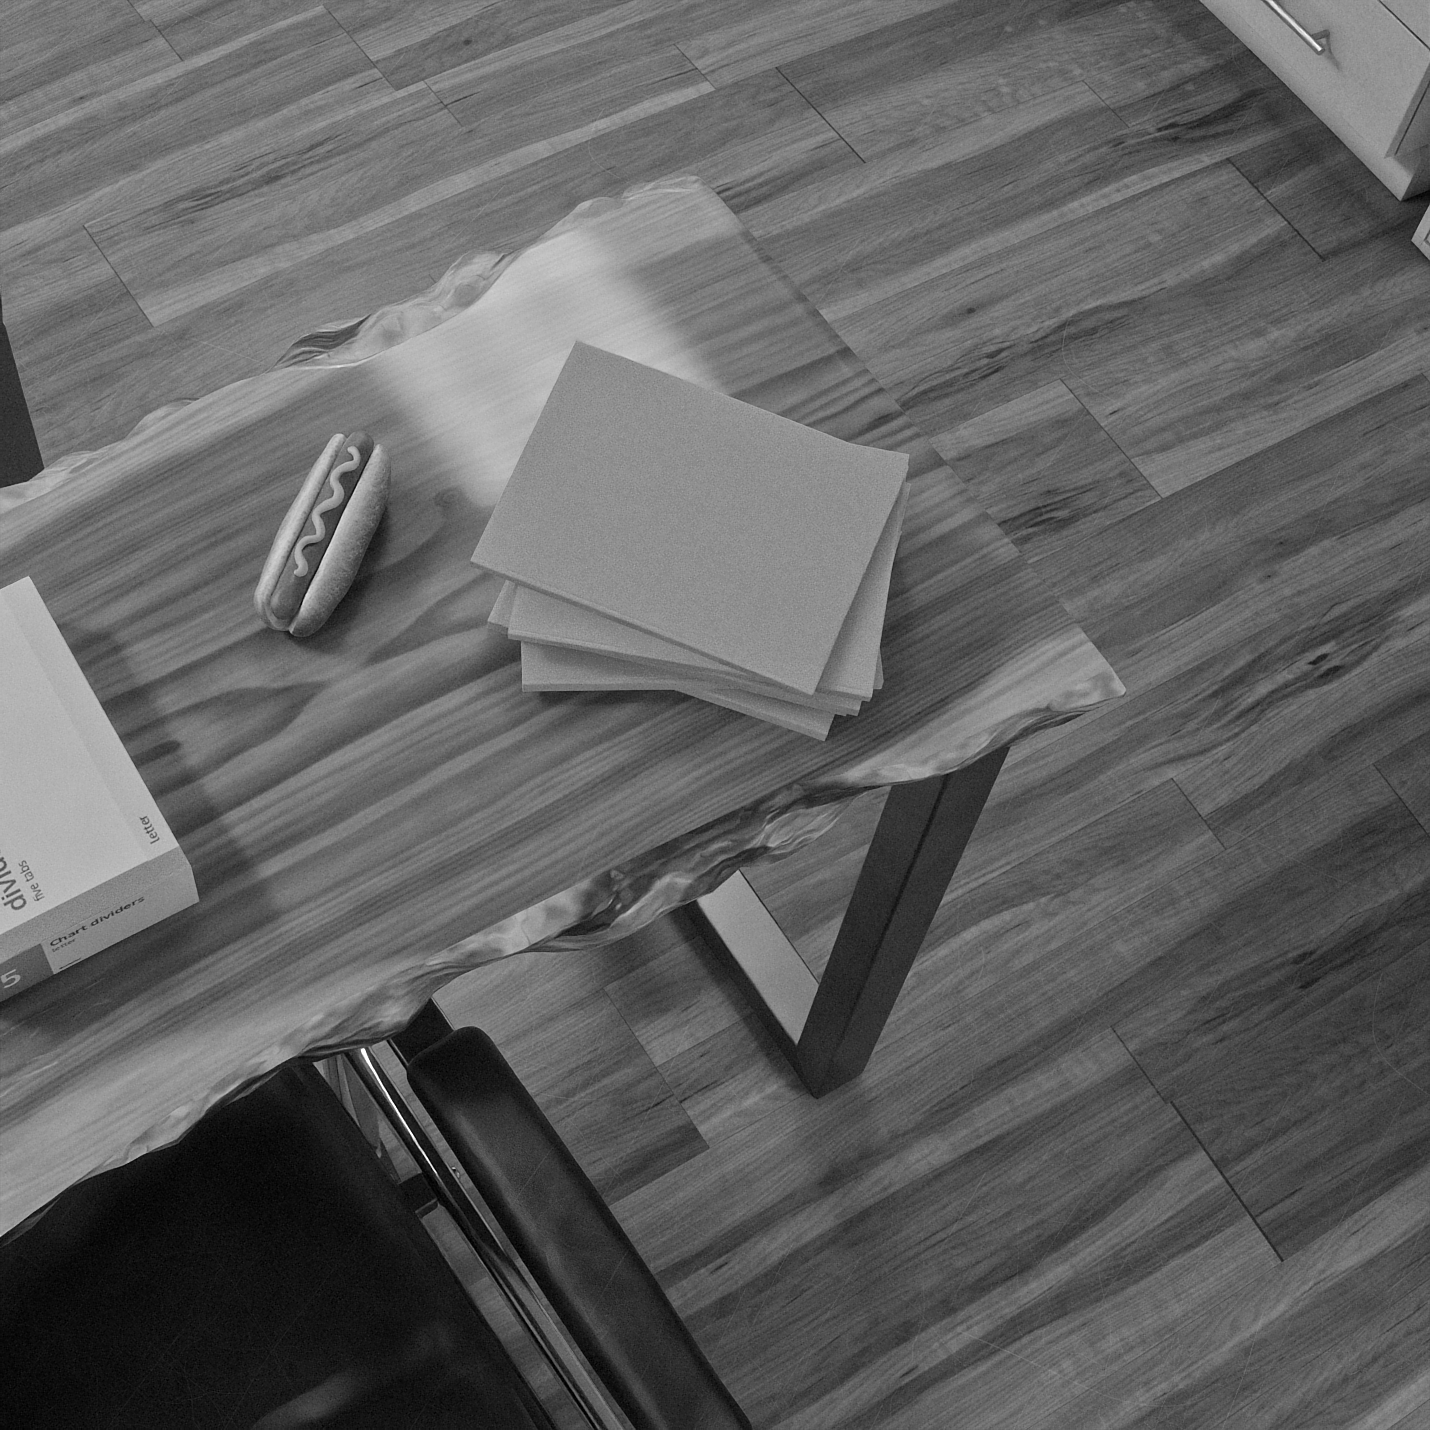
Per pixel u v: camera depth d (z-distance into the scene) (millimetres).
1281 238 2532
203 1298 1537
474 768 1396
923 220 2515
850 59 2603
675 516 1377
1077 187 2543
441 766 1396
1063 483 2392
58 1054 1327
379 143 2532
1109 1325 2080
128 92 2556
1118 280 2495
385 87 2564
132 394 2399
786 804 1400
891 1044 2167
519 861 1376
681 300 1525
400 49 2587
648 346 1510
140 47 2583
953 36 2625
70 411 2390
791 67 2594
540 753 1401
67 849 1316
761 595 1369
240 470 1467
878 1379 2058
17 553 1442
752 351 1511
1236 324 2481
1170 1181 2129
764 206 2513
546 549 1375
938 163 2547
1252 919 2223
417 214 2495
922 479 1479
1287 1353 2075
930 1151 2132
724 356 1509
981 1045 2169
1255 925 2221
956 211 2522
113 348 2421
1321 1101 2160
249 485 1463
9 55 2578
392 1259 1561
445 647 1425
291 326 2435
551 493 1380
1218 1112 2154
